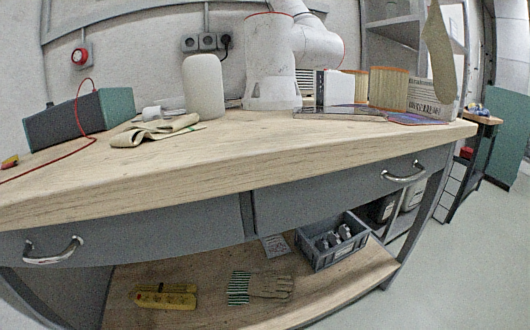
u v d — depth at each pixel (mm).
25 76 289
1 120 206
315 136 198
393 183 358
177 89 691
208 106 313
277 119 291
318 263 702
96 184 121
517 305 315
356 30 832
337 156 195
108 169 141
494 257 689
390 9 684
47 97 445
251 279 681
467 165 928
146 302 524
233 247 871
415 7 541
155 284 643
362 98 548
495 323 336
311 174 192
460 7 1022
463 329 424
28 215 94
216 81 308
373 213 1134
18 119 289
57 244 162
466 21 579
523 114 923
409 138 235
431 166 414
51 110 274
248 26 339
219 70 309
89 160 170
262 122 274
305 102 529
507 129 1190
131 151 186
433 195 525
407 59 1027
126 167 143
